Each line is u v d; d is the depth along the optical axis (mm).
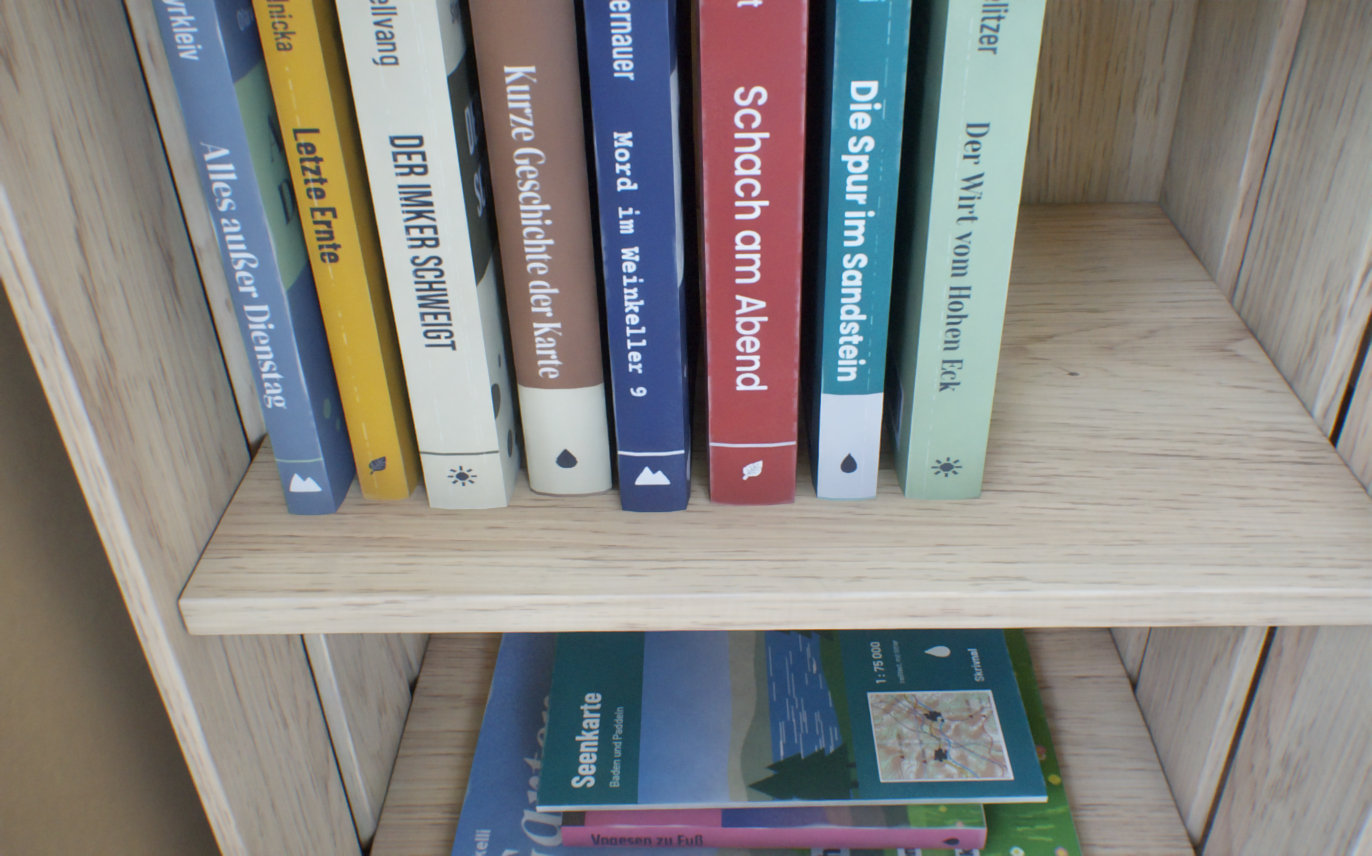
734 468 397
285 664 467
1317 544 383
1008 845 553
